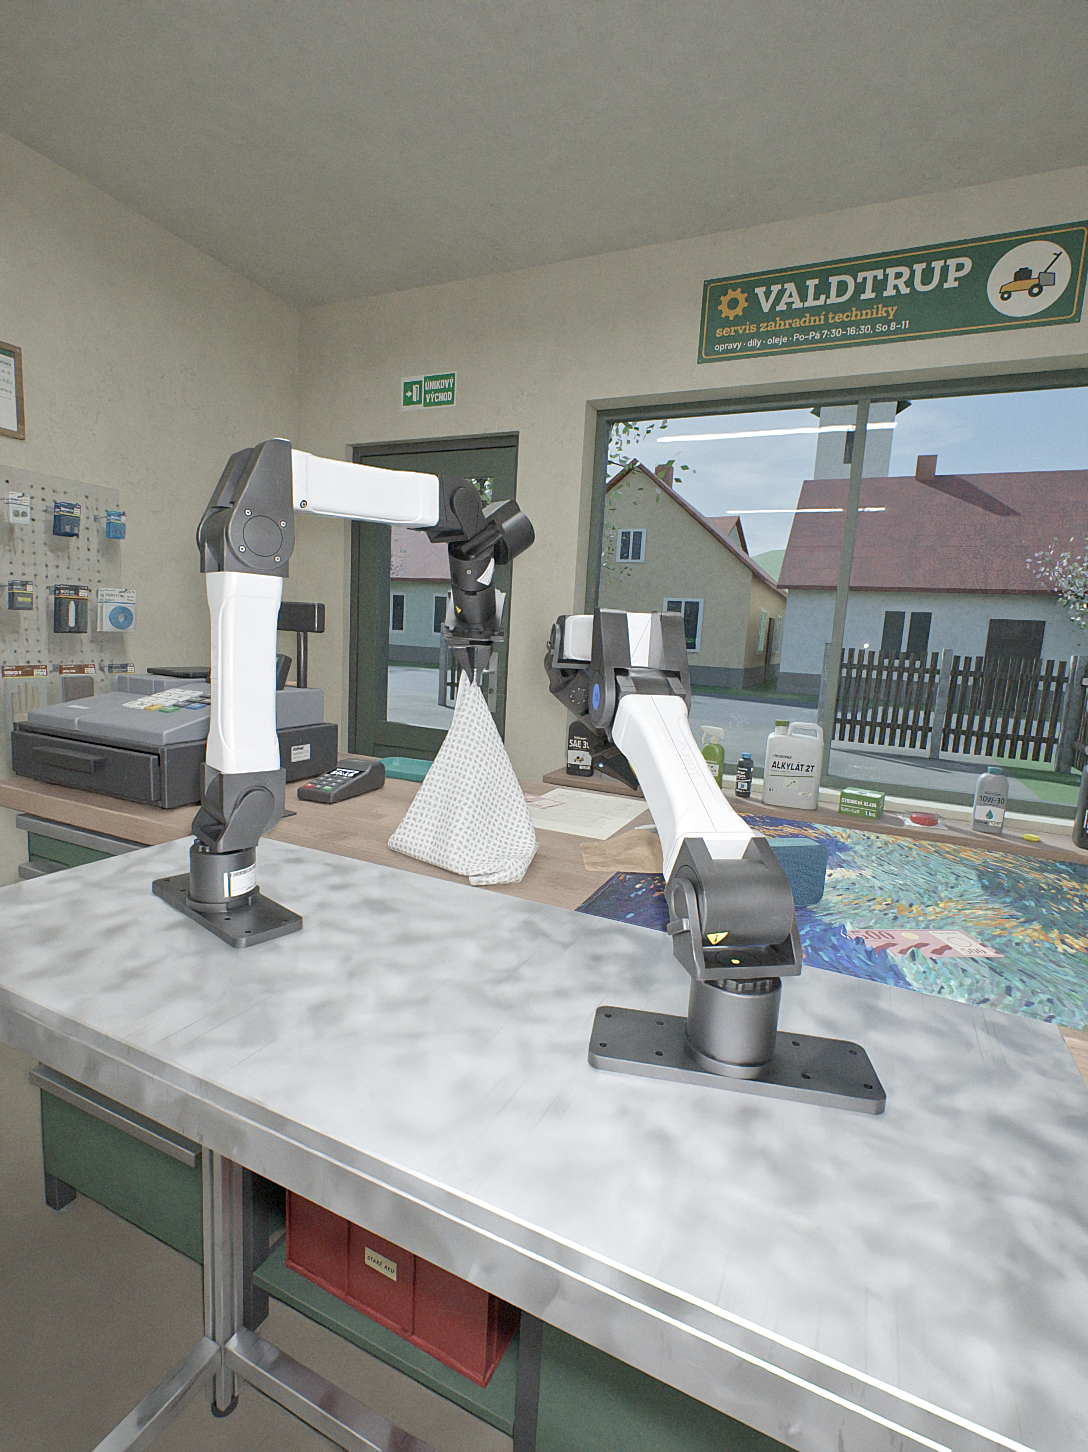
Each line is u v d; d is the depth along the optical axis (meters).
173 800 1.136
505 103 2.014
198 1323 1.234
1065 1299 0.334
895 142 2.084
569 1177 0.392
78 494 2.561
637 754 0.647
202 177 2.432
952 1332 0.314
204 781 0.715
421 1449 0.944
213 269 2.984
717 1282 0.333
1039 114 1.946
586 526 3.024
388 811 1.215
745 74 1.865
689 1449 0.840
